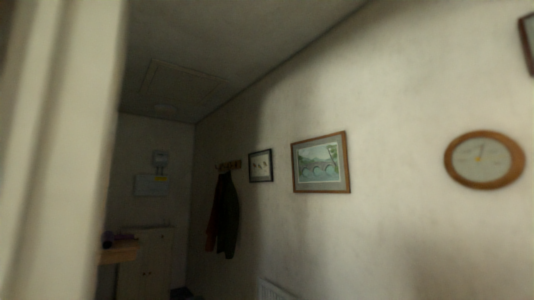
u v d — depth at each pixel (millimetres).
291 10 1326
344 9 1315
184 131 3482
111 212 2834
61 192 397
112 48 474
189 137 3510
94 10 466
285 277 1569
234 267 2146
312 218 1428
